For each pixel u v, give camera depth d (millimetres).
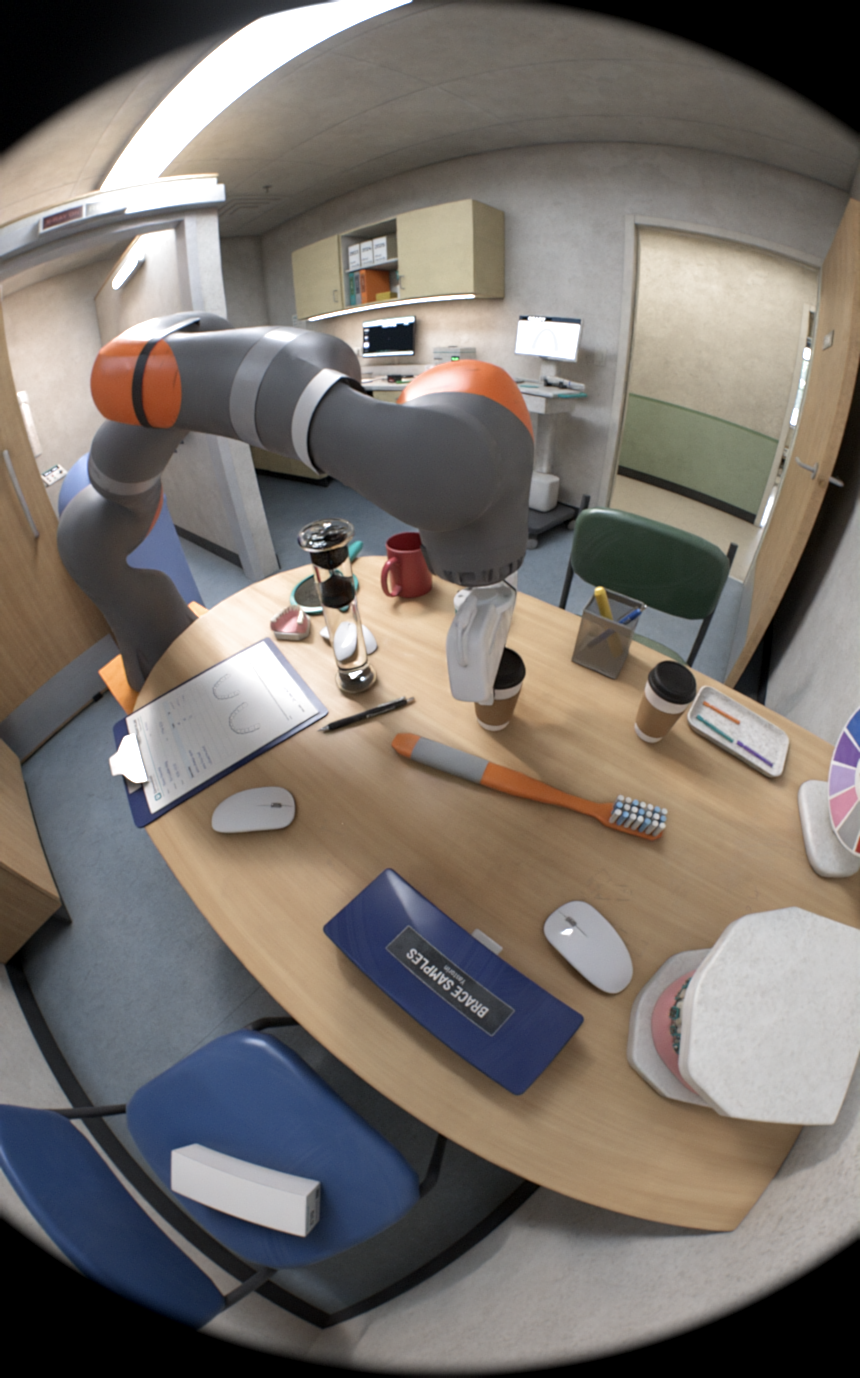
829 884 353
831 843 375
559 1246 211
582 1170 189
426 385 286
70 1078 506
